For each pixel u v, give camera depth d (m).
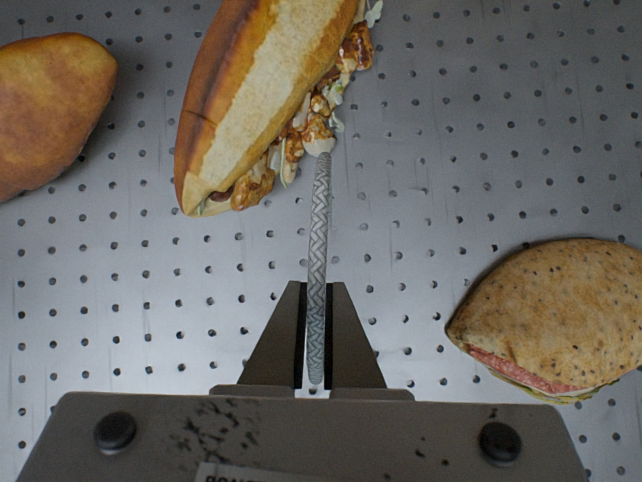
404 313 0.386
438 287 0.388
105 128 0.409
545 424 0.077
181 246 0.396
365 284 0.390
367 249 0.393
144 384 0.384
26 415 0.383
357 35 0.374
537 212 0.394
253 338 0.386
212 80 0.323
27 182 0.361
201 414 0.078
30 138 0.336
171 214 0.399
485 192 0.396
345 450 0.073
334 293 0.138
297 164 0.383
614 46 0.408
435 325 0.385
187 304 0.391
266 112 0.335
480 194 0.396
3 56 0.319
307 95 0.368
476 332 0.347
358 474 0.070
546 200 0.395
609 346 0.318
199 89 0.330
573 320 0.324
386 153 0.402
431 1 0.416
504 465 0.072
